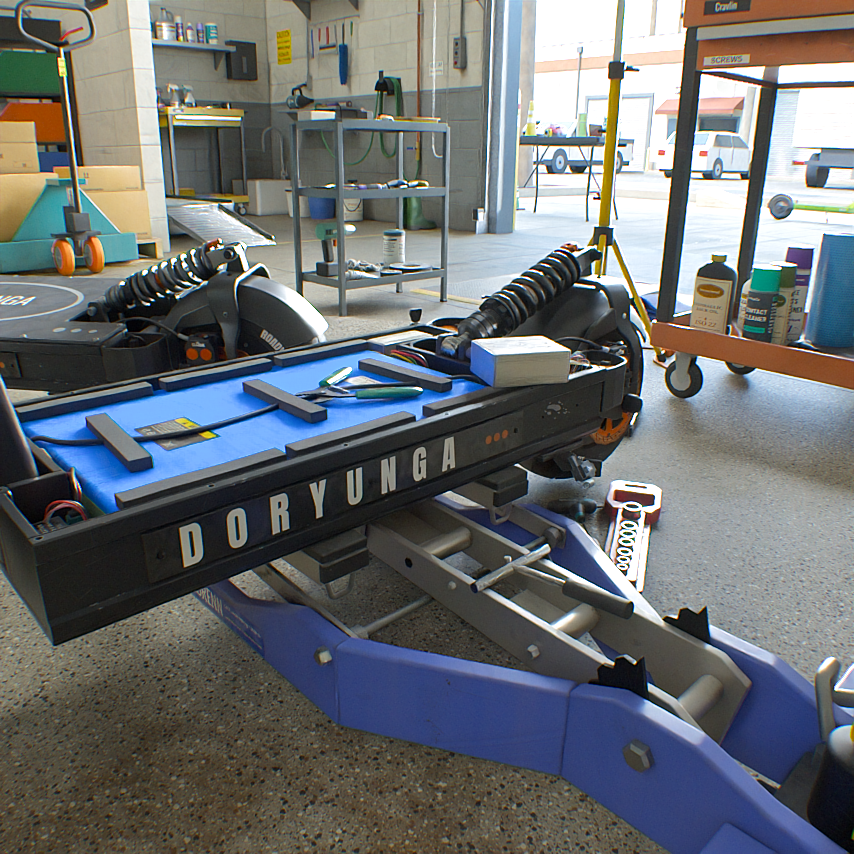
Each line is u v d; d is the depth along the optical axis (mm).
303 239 5077
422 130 2649
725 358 1642
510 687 635
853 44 1310
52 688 803
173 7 6424
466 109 5480
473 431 852
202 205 5150
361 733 751
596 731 607
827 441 1547
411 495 808
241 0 6824
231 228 4850
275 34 6986
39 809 649
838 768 508
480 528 836
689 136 1594
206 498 631
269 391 893
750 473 1385
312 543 733
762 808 508
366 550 755
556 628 696
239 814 653
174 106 6524
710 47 1503
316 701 732
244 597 837
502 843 628
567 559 902
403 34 5769
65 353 1257
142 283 1346
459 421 830
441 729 674
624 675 602
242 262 1315
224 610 851
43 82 4529
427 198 5999
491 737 660
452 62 5472
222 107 6575
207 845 621
